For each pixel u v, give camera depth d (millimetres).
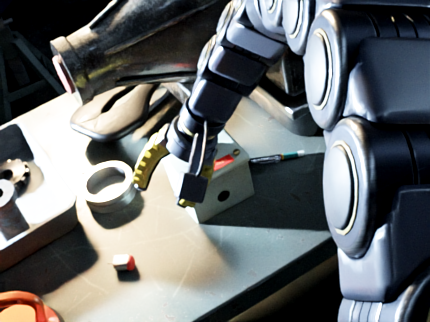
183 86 840
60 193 908
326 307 1134
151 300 742
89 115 971
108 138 931
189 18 739
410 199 203
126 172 886
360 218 211
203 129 587
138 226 839
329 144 245
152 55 759
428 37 240
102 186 904
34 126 1066
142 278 771
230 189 811
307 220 788
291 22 294
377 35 239
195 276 757
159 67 773
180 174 541
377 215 206
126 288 763
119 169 903
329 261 1211
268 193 837
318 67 249
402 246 200
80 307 754
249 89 551
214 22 739
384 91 221
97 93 781
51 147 1011
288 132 921
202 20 739
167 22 740
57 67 778
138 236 825
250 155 900
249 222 805
